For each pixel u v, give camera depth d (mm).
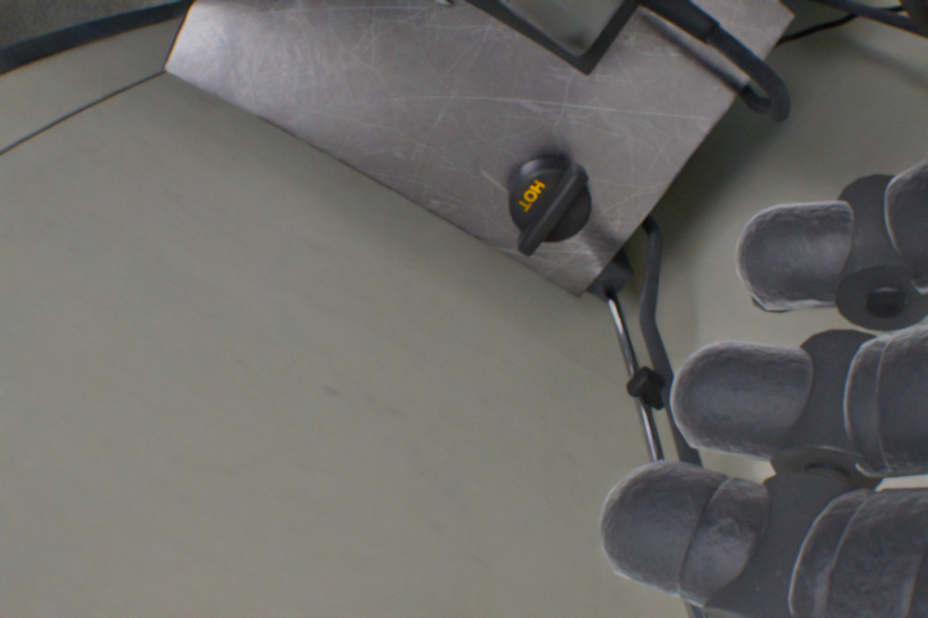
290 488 242
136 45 484
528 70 391
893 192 58
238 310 308
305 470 254
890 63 404
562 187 387
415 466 293
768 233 72
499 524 291
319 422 281
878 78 417
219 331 288
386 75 399
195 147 406
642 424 338
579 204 405
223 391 261
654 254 464
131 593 163
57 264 251
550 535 303
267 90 407
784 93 263
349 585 219
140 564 174
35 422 187
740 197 574
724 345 72
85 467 189
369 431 295
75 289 248
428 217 529
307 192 446
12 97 317
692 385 70
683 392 72
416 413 325
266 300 327
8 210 251
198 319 286
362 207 476
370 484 268
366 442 288
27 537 151
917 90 361
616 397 464
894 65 398
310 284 362
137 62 459
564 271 469
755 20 354
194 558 190
